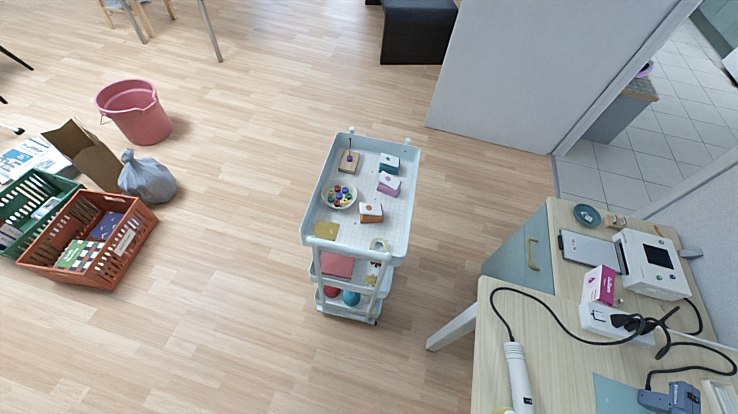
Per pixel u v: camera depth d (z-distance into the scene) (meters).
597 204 1.958
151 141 1.945
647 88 1.996
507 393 0.667
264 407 1.219
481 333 0.736
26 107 2.087
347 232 0.911
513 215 1.859
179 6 3.055
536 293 0.805
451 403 1.273
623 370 0.712
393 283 1.555
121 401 1.197
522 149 2.179
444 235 1.741
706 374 0.720
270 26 2.958
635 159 2.233
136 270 1.498
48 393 1.195
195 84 2.363
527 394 0.629
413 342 1.400
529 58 1.687
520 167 2.099
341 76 2.565
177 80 2.375
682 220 1.026
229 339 1.352
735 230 0.862
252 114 2.212
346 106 2.342
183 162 1.910
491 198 1.923
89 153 1.530
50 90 2.203
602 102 1.810
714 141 2.424
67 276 1.313
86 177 1.792
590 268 0.915
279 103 2.305
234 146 2.019
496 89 1.880
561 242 0.938
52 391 1.200
